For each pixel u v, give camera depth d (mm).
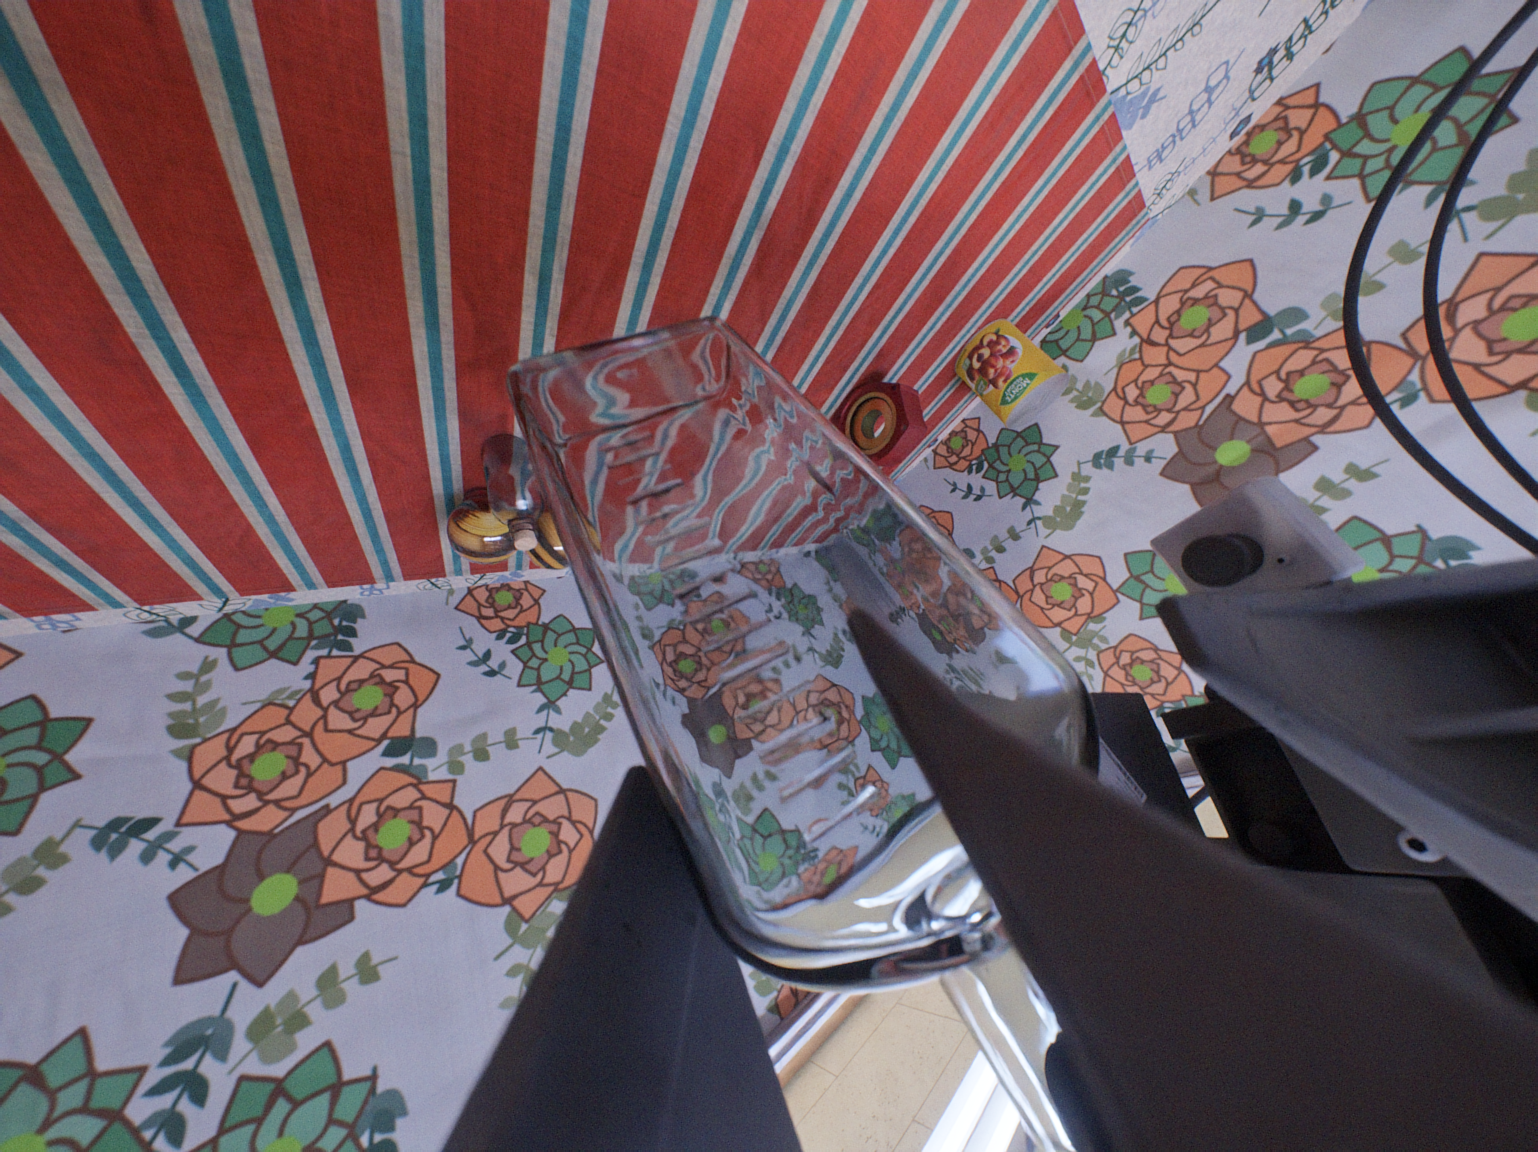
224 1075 214
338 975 260
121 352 179
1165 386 419
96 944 216
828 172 250
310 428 249
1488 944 65
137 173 139
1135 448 447
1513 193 240
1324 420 333
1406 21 260
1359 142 291
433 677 392
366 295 207
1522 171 235
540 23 155
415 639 403
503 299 239
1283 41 276
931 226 311
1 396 168
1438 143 261
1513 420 255
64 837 231
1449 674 56
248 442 239
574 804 391
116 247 152
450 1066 261
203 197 153
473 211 198
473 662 418
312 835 293
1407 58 263
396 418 269
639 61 176
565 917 52
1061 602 527
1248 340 364
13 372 165
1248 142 341
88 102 121
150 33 117
